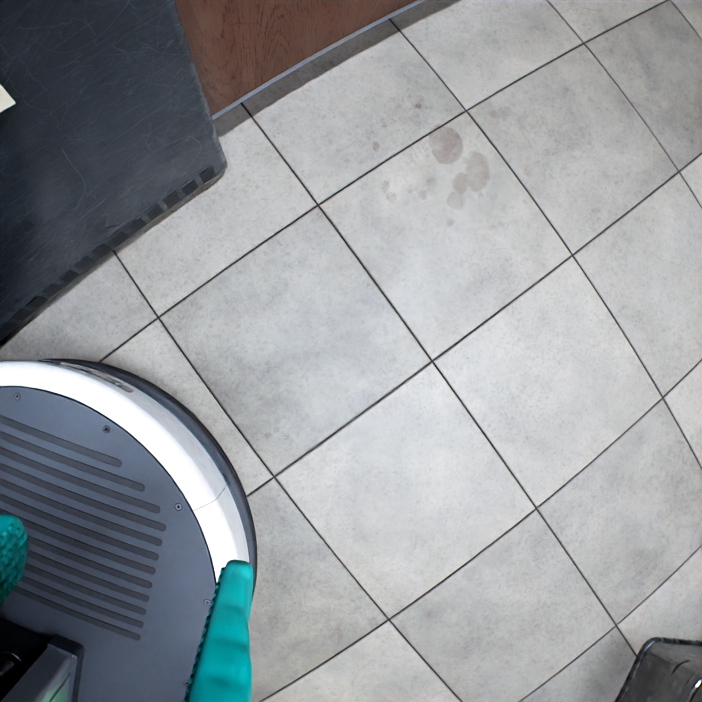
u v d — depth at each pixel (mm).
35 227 579
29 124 416
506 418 906
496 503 900
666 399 939
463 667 886
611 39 956
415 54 912
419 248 900
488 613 893
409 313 895
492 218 915
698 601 939
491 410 904
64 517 583
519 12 936
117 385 629
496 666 892
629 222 942
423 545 886
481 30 927
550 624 904
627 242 940
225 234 870
